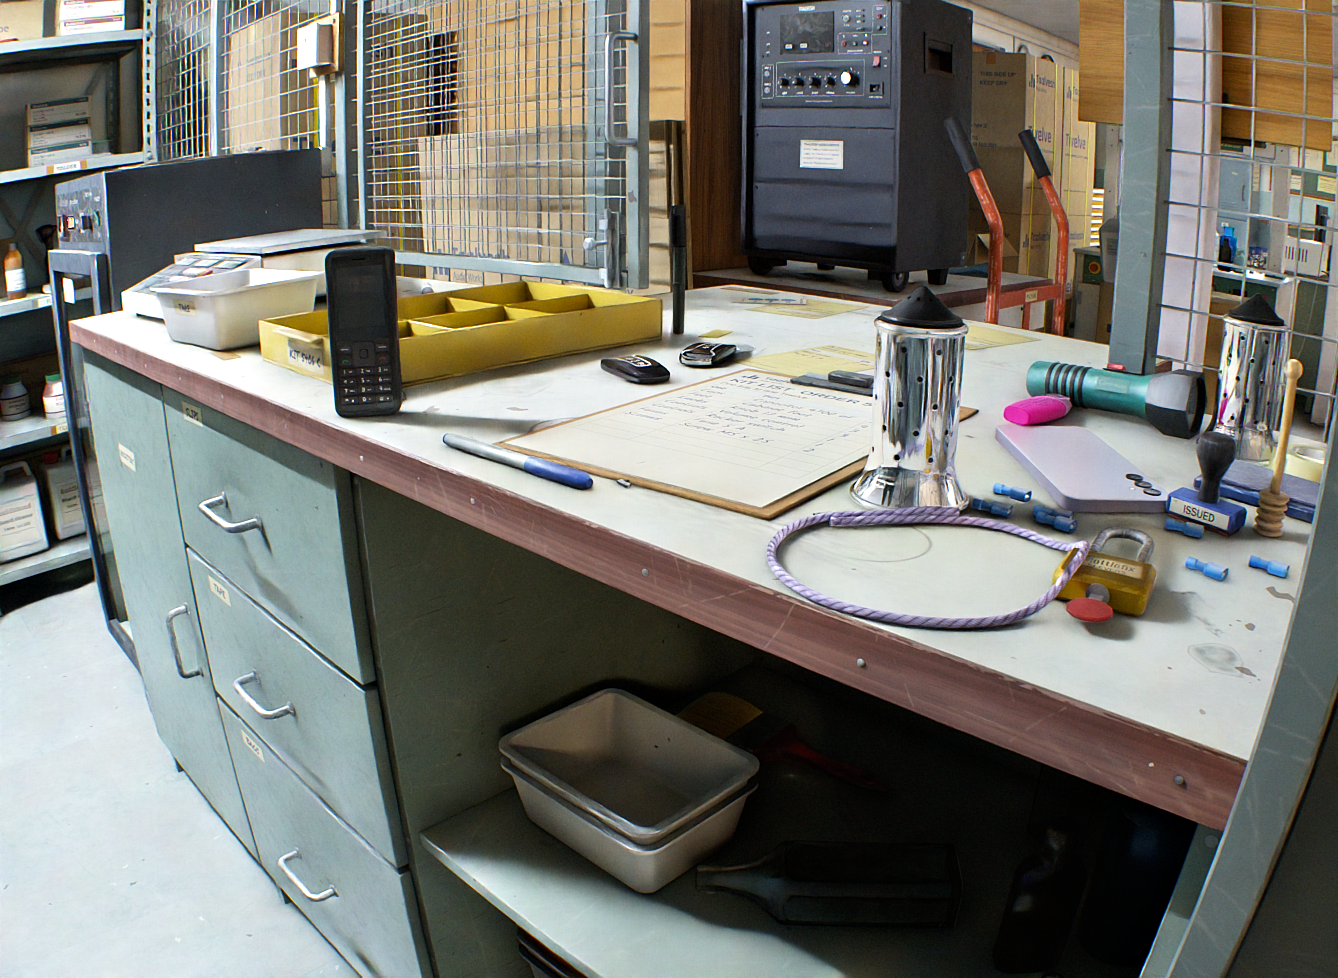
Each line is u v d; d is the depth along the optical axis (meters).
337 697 0.933
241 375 0.939
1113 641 0.418
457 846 0.935
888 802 1.010
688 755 0.983
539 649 1.017
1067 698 0.373
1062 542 0.510
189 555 1.195
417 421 0.758
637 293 1.853
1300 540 0.532
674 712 1.185
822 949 0.806
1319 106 1.602
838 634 0.447
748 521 0.558
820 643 0.456
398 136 2.557
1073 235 4.765
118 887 1.409
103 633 2.272
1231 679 0.381
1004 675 0.392
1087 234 4.905
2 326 2.499
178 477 1.149
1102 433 0.747
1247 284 3.892
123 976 1.221
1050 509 0.561
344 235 1.397
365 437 0.716
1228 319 0.664
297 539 0.901
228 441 0.979
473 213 2.134
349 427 0.744
